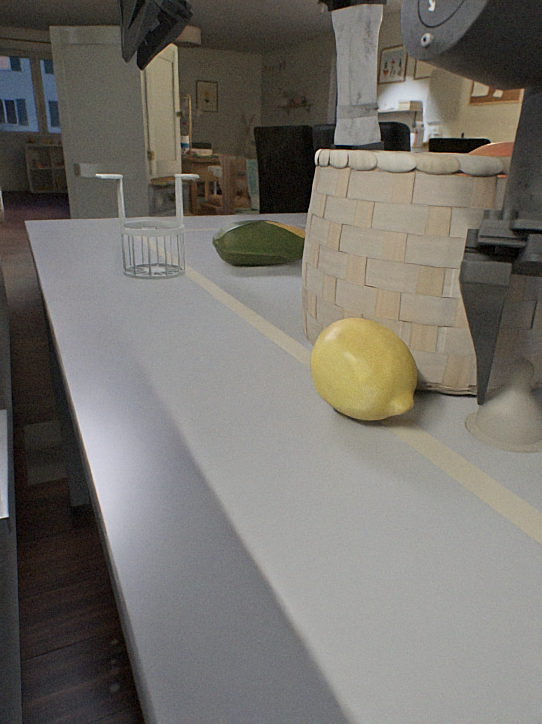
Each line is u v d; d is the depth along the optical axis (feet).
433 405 1.140
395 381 0.967
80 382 1.196
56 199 25.939
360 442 0.988
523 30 0.641
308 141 6.158
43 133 29.222
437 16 0.675
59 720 2.744
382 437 1.008
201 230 3.304
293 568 0.689
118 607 0.682
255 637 0.591
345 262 1.176
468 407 1.136
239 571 0.681
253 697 0.527
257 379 1.239
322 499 0.825
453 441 1.002
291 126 6.358
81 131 7.590
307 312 1.379
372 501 0.824
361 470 0.903
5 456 2.468
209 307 1.769
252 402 1.128
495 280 0.726
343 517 0.787
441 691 0.538
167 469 0.889
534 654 0.581
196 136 32.564
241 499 0.820
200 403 1.117
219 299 1.861
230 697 0.526
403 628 0.608
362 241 1.127
